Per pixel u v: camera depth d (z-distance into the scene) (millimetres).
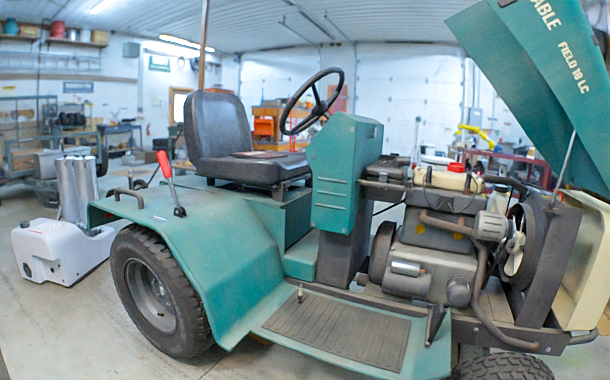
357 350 675
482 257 732
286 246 1061
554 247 581
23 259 1180
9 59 3719
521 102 862
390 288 815
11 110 4152
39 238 1130
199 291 673
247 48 9291
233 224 914
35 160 2200
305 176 1193
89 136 3141
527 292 640
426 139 7376
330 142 782
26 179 2202
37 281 1207
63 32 4621
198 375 899
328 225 833
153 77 7646
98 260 1558
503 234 656
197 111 1100
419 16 5261
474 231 732
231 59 9997
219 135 1238
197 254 740
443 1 4283
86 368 798
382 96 7727
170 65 8114
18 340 793
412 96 7321
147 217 781
